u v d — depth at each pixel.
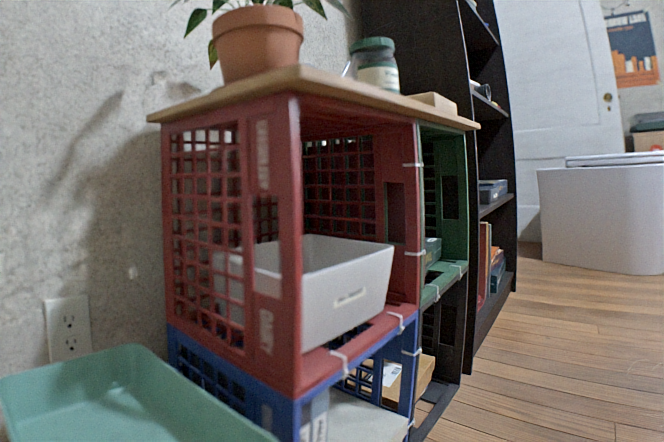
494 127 1.340
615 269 1.181
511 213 1.270
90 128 0.538
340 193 0.697
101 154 0.547
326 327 0.418
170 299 0.523
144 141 0.597
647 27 1.727
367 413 0.518
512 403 0.597
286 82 0.322
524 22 2.005
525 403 0.585
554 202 1.486
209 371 0.468
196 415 0.343
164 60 0.634
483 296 1.012
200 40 0.690
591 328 0.809
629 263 1.122
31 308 0.455
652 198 1.048
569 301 1.031
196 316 0.542
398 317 0.475
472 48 1.371
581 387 0.575
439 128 0.625
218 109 0.434
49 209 0.488
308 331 0.397
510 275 1.211
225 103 0.416
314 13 0.953
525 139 2.019
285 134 0.344
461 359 0.704
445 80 0.848
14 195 0.458
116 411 0.383
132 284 0.561
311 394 0.334
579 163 1.350
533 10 1.948
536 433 0.489
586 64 1.697
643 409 0.436
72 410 0.377
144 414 0.381
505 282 1.145
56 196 0.497
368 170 0.607
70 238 0.504
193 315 0.546
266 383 0.350
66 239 0.500
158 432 0.348
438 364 0.752
